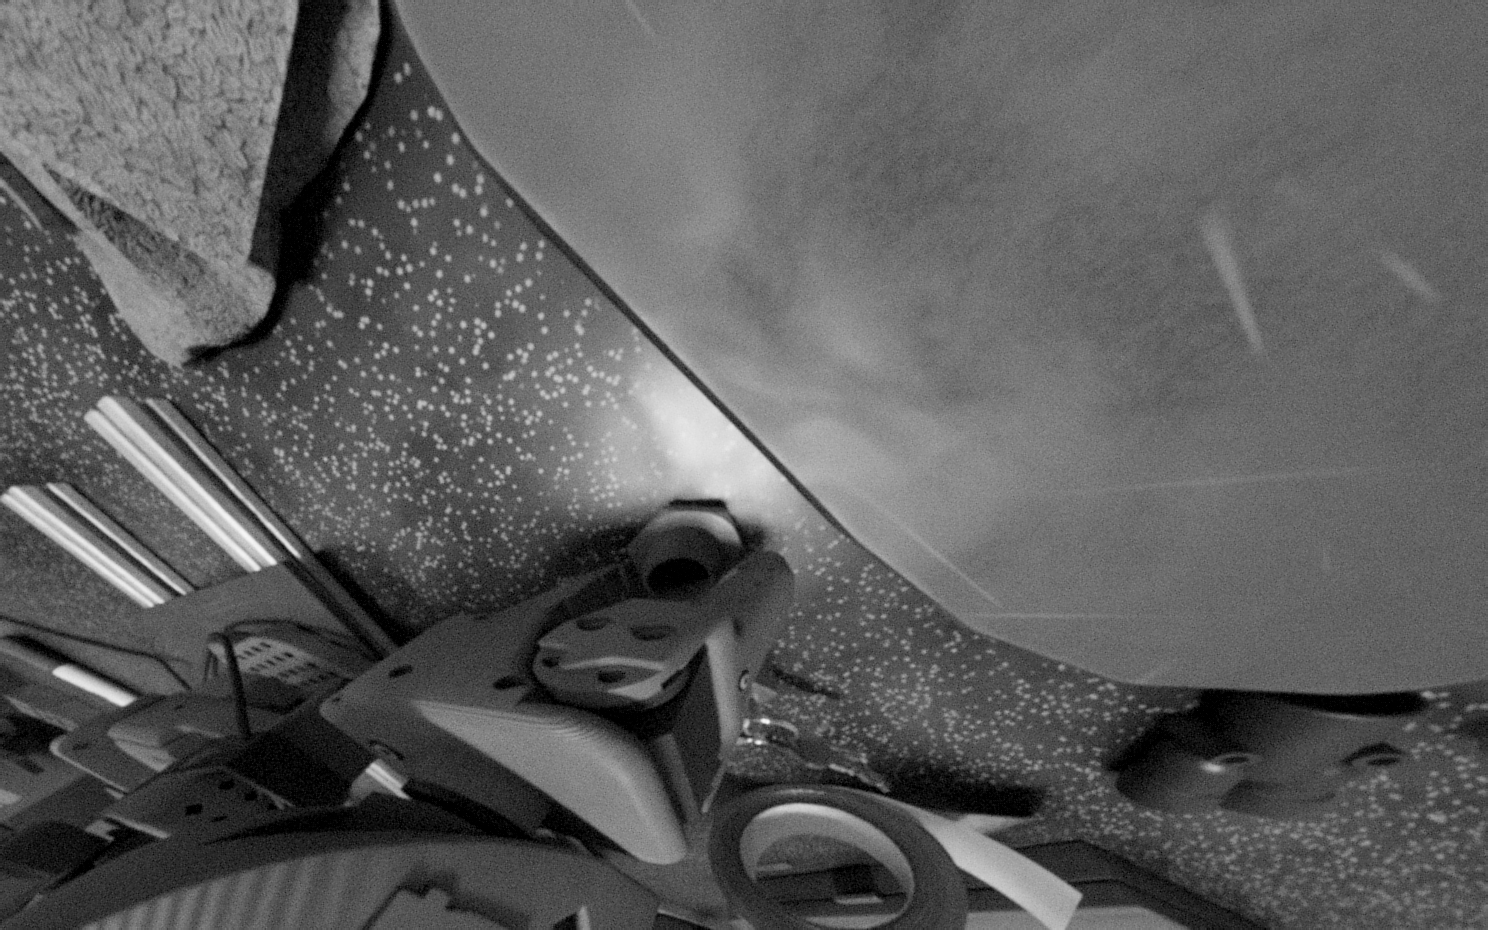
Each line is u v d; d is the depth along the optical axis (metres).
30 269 0.121
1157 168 0.053
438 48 0.061
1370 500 0.071
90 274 0.118
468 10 0.058
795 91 0.056
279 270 0.106
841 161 0.059
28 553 0.241
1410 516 0.071
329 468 0.145
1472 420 0.062
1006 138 0.055
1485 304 0.055
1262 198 0.053
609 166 0.065
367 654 0.185
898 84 0.054
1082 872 0.181
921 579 0.099
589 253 0.073
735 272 0.070
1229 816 0.157
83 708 0.434
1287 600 0.084
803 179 0.061
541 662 0.053
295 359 0.121
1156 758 0.134
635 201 0.067
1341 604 0.082
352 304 0.107
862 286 0.067
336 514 0.160
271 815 0.051
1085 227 0.058
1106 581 0.090
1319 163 0.051
